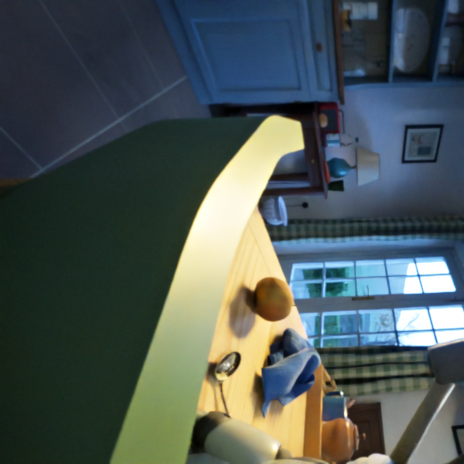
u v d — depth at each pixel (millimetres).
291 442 487
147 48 1083
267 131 125
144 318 50
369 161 1917
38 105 687
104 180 75
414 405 1533
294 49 1287
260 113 1762
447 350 100
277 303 321
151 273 55
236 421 119
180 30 1216
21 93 652
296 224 2331
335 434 730
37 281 54
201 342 63
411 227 2372
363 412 1464
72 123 769
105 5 900
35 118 678
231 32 1227
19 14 657
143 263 56
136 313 51
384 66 1644
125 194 70
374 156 1924
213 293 69
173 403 52
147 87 1071
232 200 84
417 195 2397
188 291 59
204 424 114
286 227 2316
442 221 2413
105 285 54
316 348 1641
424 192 2377
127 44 983
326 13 1197
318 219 2471
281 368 355
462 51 1611
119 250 58
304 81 1387
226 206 79
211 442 107
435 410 102
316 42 1271
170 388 52
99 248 58
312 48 1292
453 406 1529
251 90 1405
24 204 67
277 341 438
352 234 2401
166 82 1187
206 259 67
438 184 2323
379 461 99
